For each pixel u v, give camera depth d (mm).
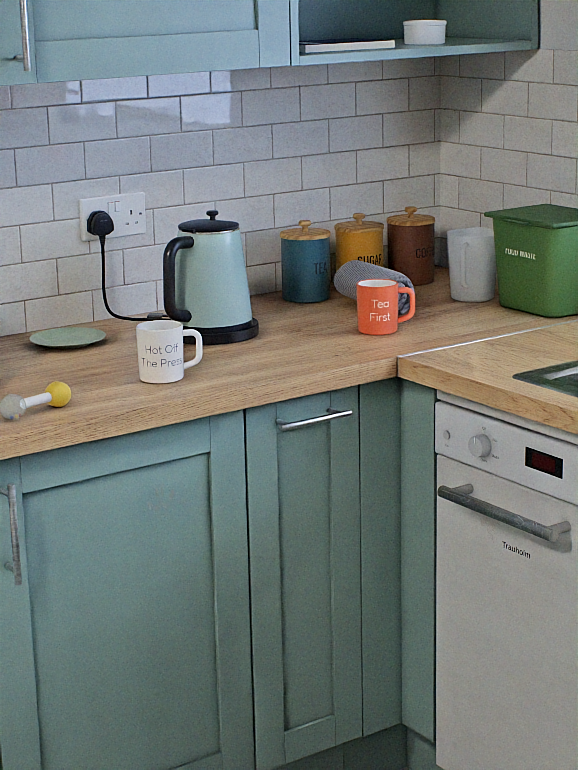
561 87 3287
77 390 2700
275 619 2877
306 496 2871
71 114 3090
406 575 3018
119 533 2656
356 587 2975
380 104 3517
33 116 3044
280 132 3379
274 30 2936
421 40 3243
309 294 3328
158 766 2802
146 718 2766
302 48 3084
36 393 2687
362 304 3032
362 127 3501
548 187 3368
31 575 2574
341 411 2819
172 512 2709
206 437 2708
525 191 3429
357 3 3411
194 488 2725
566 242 3096
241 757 2898
